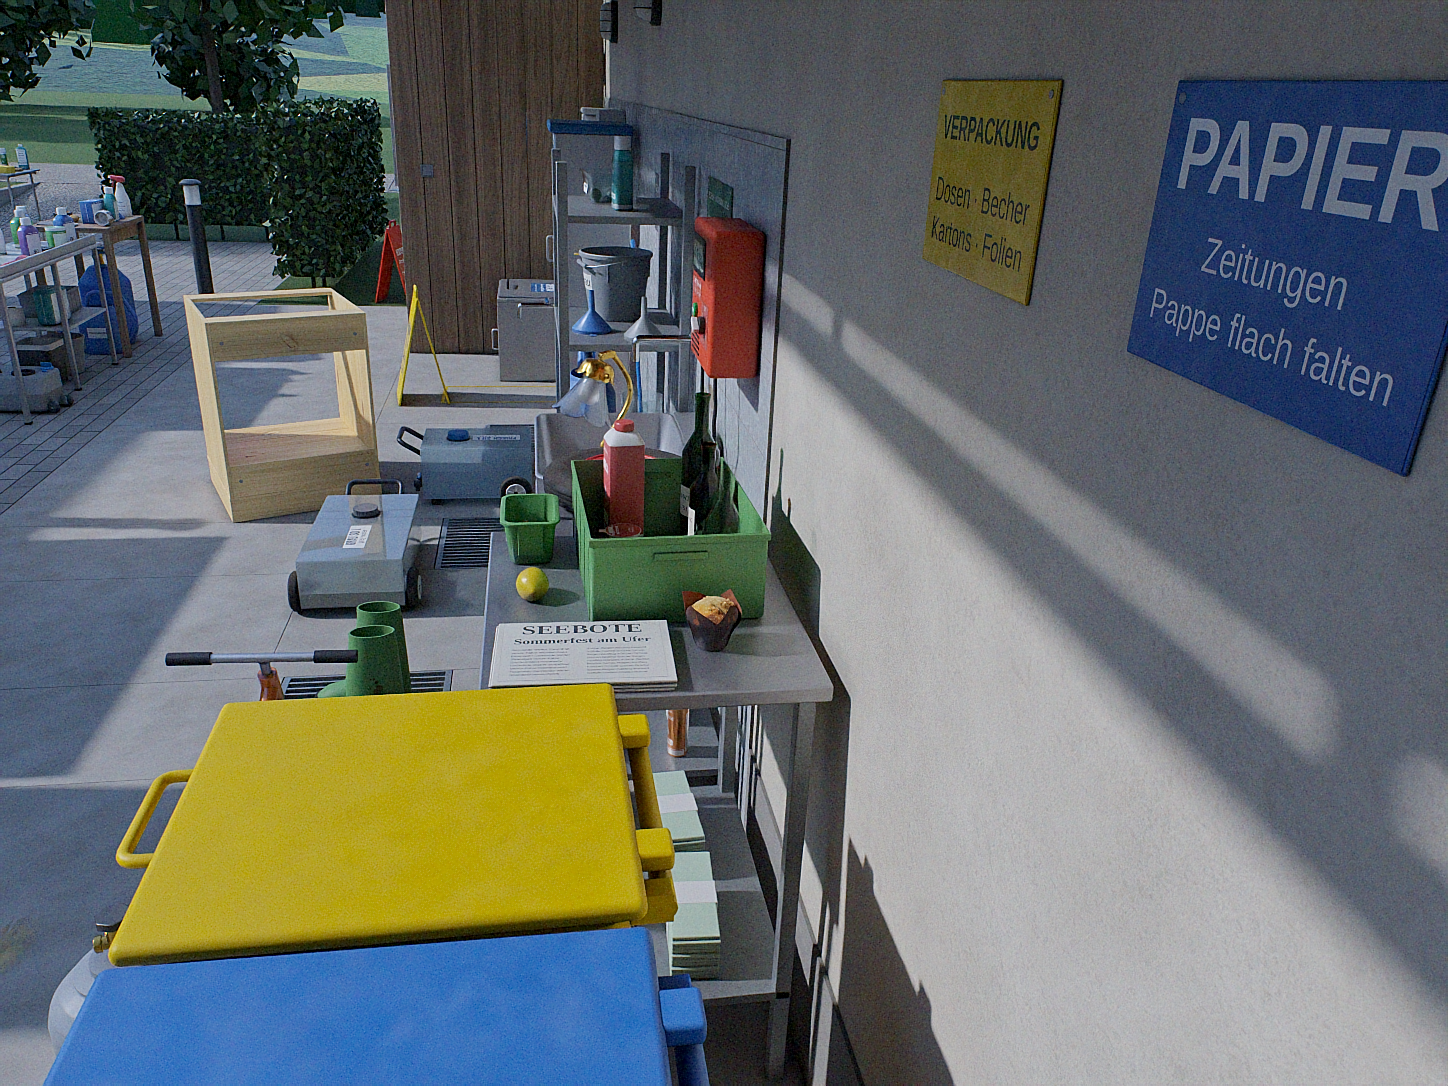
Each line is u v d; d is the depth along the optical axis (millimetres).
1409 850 592
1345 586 634
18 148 10160
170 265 9753
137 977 1015
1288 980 692
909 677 1394
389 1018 983
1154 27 812
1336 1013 650
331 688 3088
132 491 4591
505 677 1591
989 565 1136
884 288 1453
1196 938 789
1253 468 713
